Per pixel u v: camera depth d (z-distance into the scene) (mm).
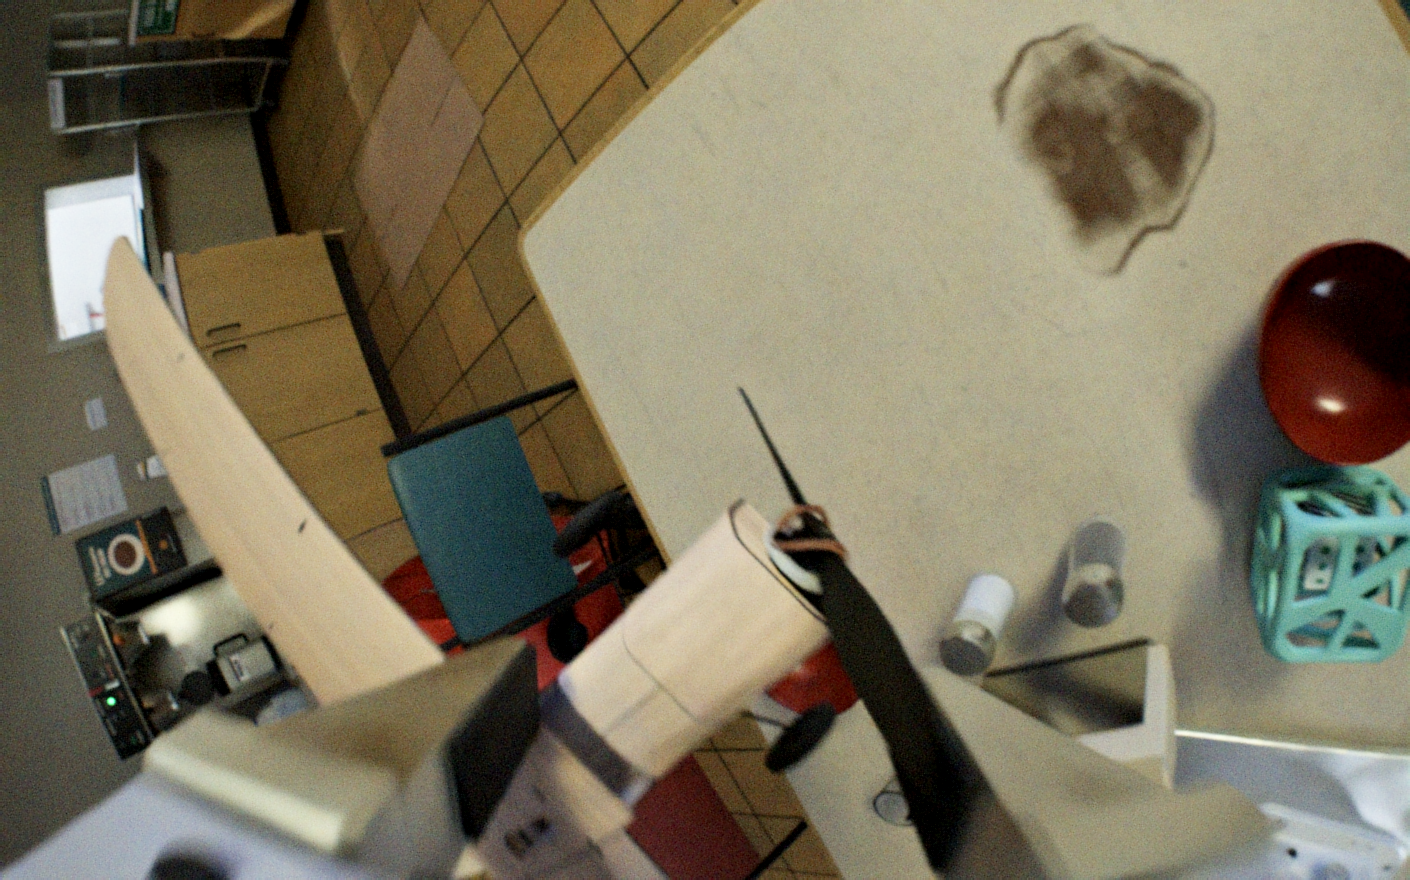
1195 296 291
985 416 402
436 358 2271
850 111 397
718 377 536
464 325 2088
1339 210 214
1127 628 365
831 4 376
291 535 108
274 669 1938
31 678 1455
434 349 2264
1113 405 343
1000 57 322
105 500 1956
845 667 79
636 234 547
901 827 545
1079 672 372
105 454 2013
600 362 620
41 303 1907
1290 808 274
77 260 3253
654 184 519
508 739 82
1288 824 269
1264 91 224
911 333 421
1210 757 320
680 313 542
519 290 1847
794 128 427
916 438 440
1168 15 245
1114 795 51
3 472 1614
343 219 2552
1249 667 304
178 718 1725
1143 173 290
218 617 2010
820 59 396
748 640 99
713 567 101
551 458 1971
